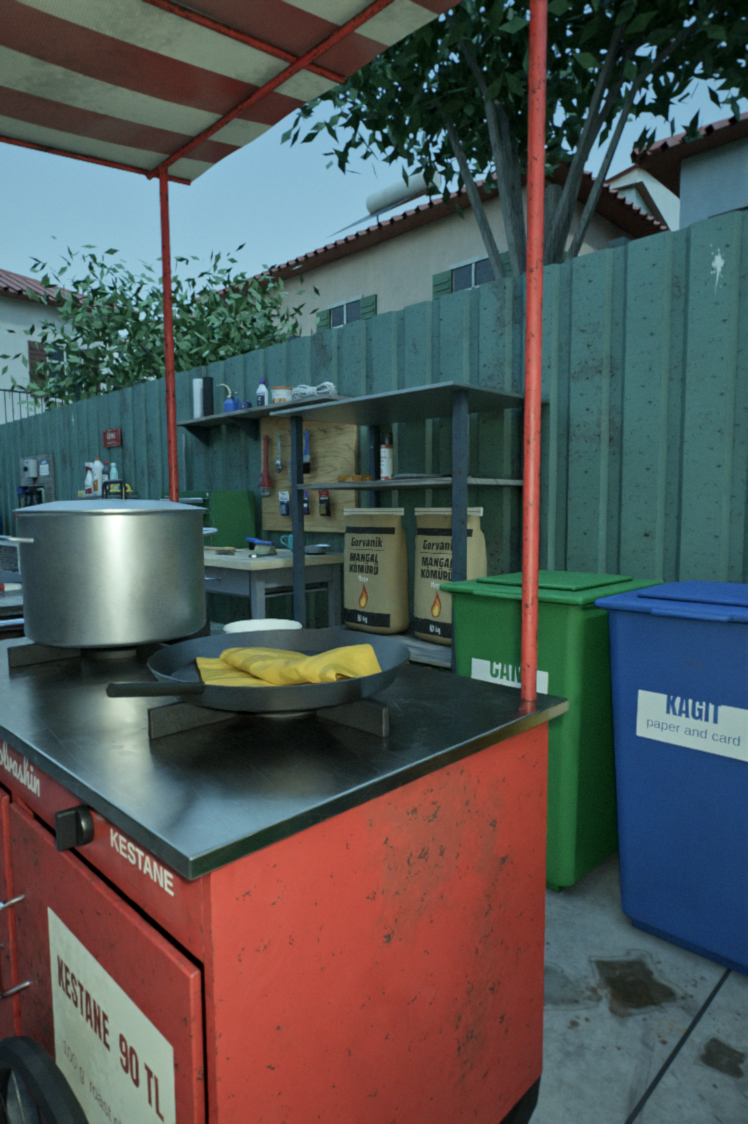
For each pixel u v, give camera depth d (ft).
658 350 7.147
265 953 1.949
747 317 6.587
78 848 2.474
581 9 19.666
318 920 2.092
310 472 11.214
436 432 9.439
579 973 5.275
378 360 10.047
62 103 4.000
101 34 3.429
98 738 2.551
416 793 2.400
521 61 20.960
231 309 32.165
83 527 3.561
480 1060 2.801
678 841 5.430
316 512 11.174
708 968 5.320
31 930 2.812
